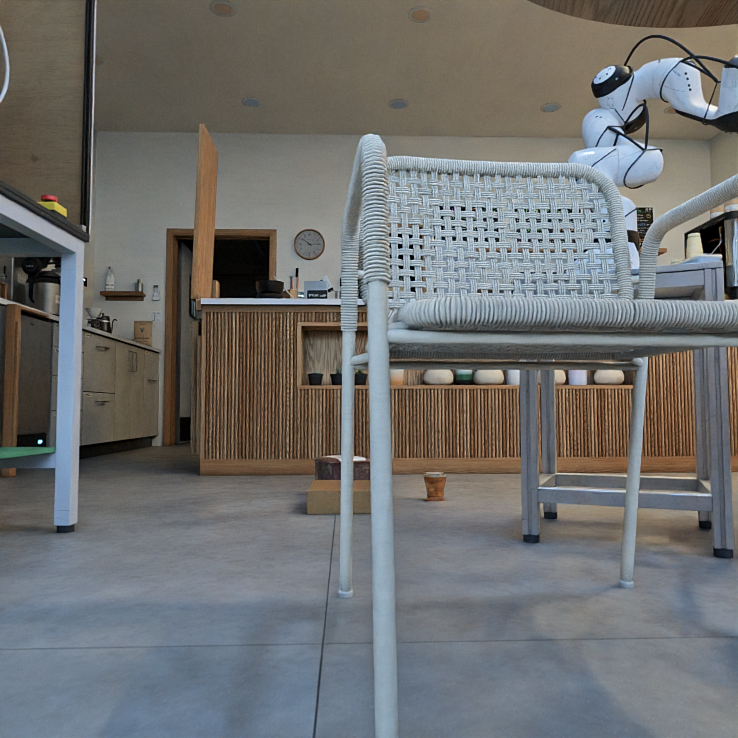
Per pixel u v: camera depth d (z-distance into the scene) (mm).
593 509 2132
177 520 1943
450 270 1143
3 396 3321
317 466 2536
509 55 4906
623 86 1875
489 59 4961
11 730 669
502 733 659
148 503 2300
